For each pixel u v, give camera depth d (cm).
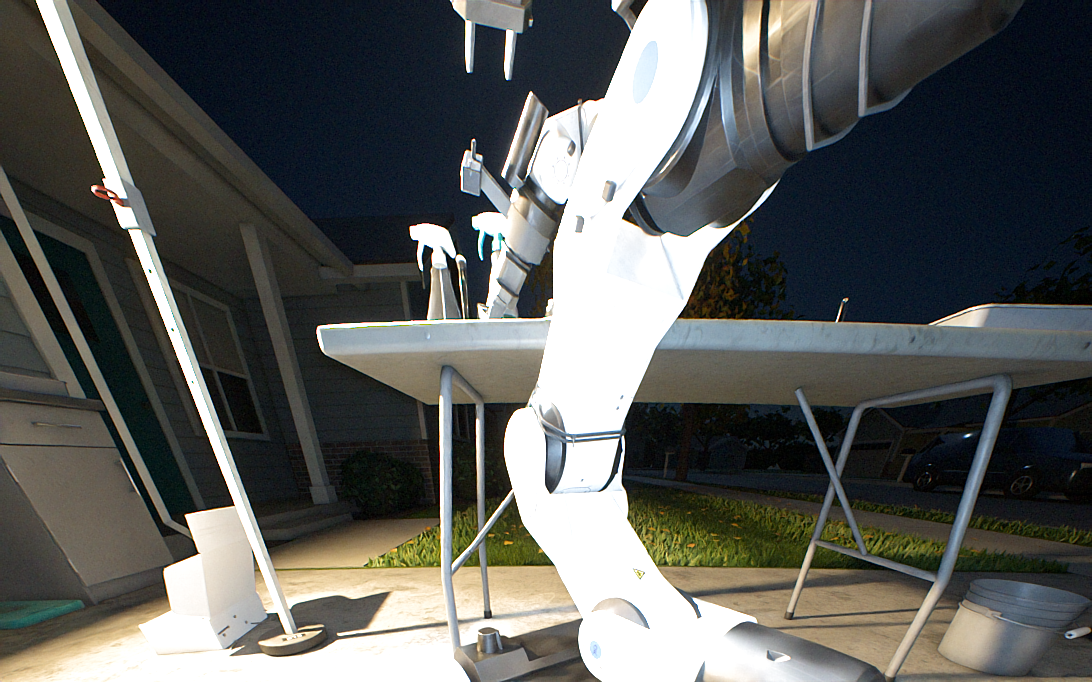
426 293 510.6
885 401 91.4
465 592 170.4
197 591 108.9
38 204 255.3
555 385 51.8
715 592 169.4
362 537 304.5
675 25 24.7
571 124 55.4
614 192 32.6
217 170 266.3
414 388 86.6
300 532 321.7
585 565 58.7
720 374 74.1
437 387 86.2
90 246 284.2
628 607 51.8
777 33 23.1
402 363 65.2
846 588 176.6
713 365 67.4
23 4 163.6
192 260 353.5
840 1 20.7
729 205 33.5
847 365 64.9
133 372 322.1
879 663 109.1
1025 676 101.9
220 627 119.7
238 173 253.4
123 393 314.2
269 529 305.2
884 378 73.3
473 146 55.6
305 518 367.5
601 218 35.1
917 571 88.2
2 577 156.8
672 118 27.6
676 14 24.4
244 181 260.6
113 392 306.5
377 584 184.3
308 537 311.9
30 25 166.4
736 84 25.6
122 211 68.5
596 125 31.7
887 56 21.5
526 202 58.5
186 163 246.7
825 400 99.5
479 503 118.6
